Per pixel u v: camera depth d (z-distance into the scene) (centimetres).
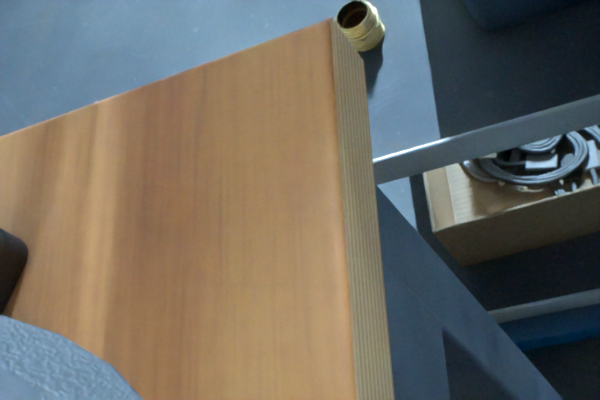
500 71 67.3
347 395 22.1
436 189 98.9
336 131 26.0
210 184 27.1
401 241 36.2
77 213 29.3
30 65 94.8
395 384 28.7
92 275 27.8
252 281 24.9
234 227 26.0
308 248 24.5
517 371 50.8
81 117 31.2
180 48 85.0
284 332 23.7
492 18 67.2
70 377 5.9
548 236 95.4
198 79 29.3
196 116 28.6
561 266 95.4
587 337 94.9
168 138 28.8
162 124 29.2
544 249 97.1
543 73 65.5
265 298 24.4
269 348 23.7
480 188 103.6
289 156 26.2
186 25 86.0
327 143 25.7
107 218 28.5
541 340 95.2
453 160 66.6
